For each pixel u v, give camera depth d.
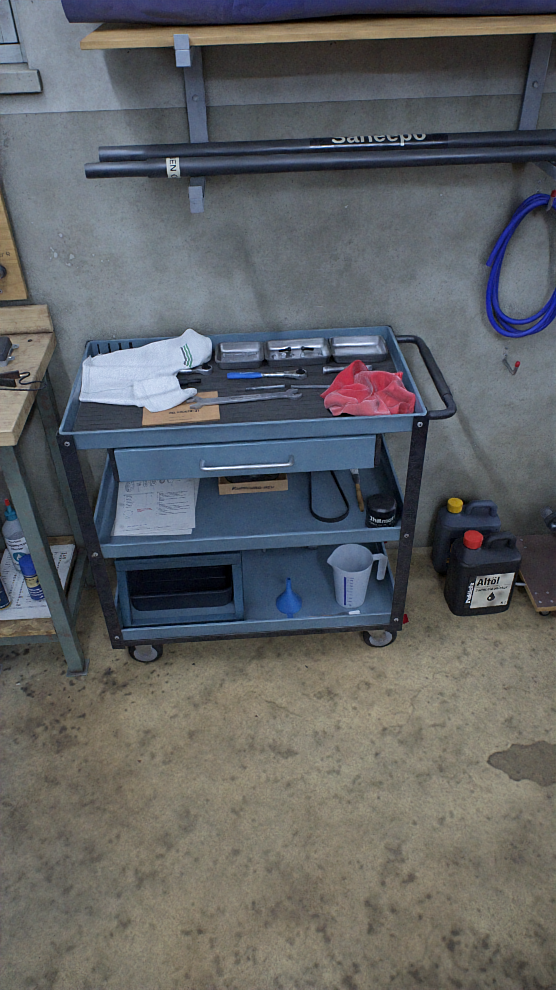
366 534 1.761
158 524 1.846
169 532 1.823
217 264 1.778
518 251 1.806
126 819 1.717
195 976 1.455
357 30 1.200
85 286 1.792
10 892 1.592
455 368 2.009
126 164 1.416
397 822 1.695
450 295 1.869
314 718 1.924
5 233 1.657
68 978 1.458
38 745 1.880
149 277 1.788
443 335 1.941
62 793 1.773
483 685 1.994
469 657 2.071
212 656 2.097
